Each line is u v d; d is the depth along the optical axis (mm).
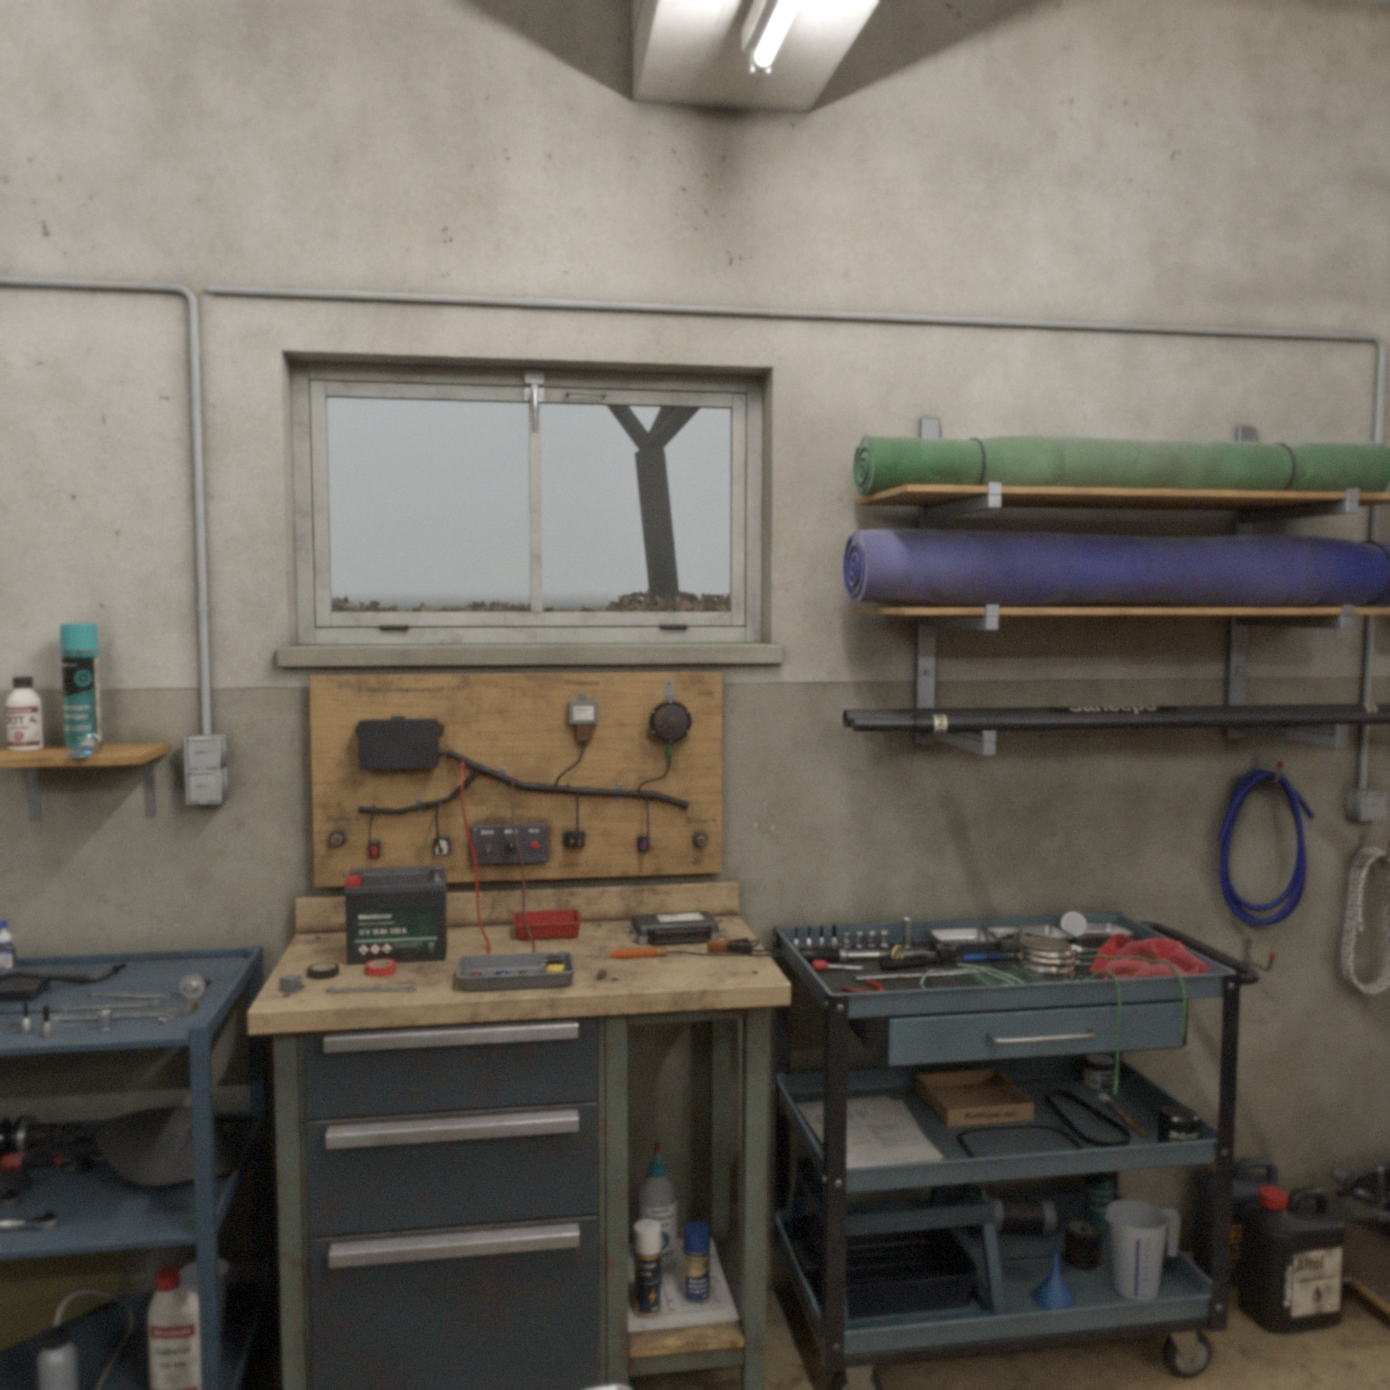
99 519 2290
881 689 2572
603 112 2380
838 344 2495
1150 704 2677
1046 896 2673
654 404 2545
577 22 2358
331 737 2352
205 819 2367
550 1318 2082
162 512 2307
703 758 2477
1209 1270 2681
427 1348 2051
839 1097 2129
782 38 2120
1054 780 2654
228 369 2305
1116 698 2662
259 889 2395
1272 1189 2537
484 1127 2001
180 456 2304
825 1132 2150
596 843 2455
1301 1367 2383
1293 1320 2486
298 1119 2002
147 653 2323
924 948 2542
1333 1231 2491
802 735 2552
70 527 2283
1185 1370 2336
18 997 2087
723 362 2459
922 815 2610
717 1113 2488
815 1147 2235
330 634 2477
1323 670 2738
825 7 2009
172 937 2375
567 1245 2041
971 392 2549
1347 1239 2715
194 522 2318
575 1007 2012
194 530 2319
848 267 2485
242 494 2328
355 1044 1955
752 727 2532
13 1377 2151
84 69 2223
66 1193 2086
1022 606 2426
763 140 2435
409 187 2332
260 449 2327
